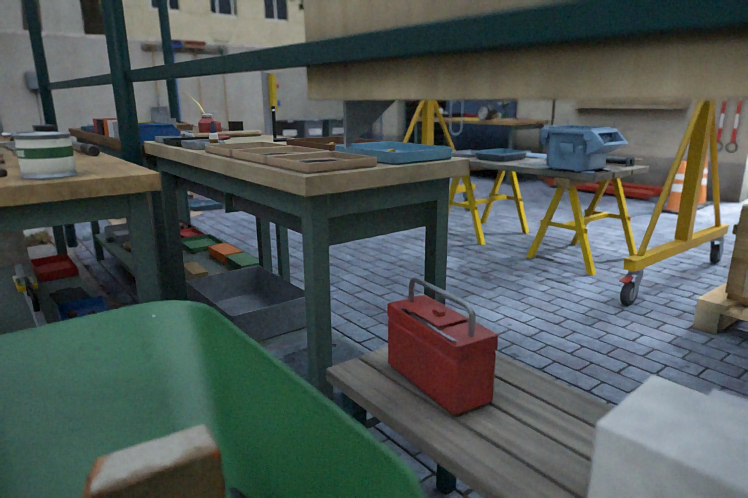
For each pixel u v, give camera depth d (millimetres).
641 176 5914
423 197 1335
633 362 2093
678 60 491
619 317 2531
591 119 6258
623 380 1961
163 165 1911
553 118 6230
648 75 514
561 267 3260
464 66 693
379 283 2990
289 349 1746
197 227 4312
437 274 1432
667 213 4758
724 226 3231
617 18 498
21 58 6611
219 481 774
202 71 1316
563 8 538
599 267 3260
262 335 1834
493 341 969
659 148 5708
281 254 2552
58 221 1188
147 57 7505
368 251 3616
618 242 3820
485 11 651
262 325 1822
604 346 2227
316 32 947
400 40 735
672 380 1962
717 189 3062
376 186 1193
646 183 5884
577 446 891
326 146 1443
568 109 6468
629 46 523
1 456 868
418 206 1393
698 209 4888
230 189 1460
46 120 3460
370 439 688
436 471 1488
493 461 855
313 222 1143
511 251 3606
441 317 1029
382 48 768
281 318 1864
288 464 824
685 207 2866
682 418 715
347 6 864
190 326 1114
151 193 2111
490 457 864
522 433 926
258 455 898
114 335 1067
